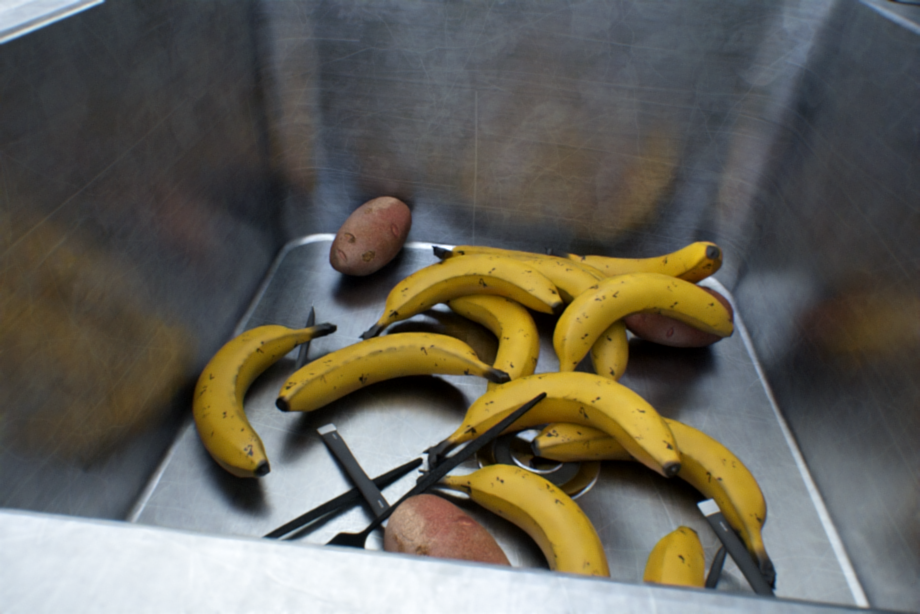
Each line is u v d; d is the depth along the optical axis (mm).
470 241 723
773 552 440
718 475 452
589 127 649
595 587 96
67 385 360
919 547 377
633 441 418
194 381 516
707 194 673
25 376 327
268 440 491
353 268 649
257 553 97
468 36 615
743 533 437
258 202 627
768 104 614
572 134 654
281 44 619
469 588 95
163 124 443
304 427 504
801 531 455
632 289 539
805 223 554
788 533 453
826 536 453
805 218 555
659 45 605
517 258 657
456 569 97
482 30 611
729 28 593
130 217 410
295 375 495
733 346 619
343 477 468
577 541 393
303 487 459
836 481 463
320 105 659
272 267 673
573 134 654
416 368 537
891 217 442
